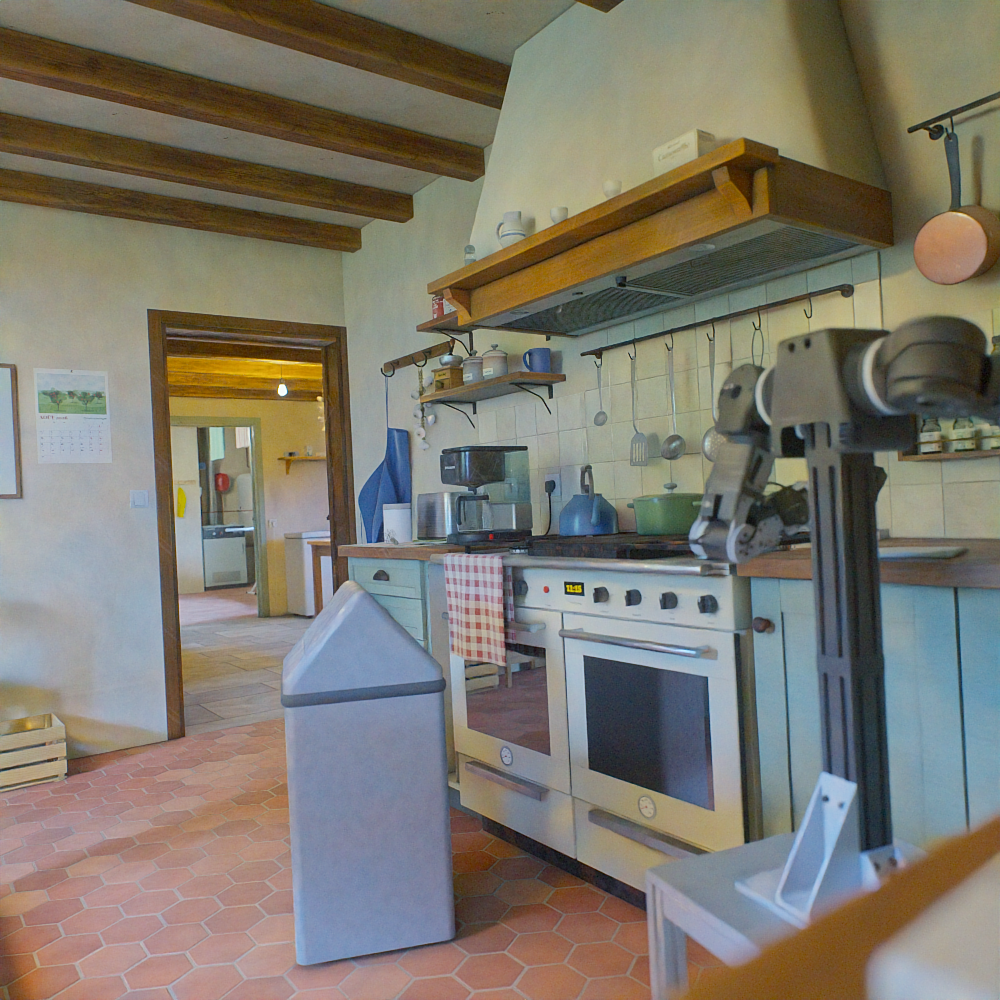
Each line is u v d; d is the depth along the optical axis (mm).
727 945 1092
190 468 11769
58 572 3704
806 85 1955
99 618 3795
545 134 2488
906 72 2036
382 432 4260
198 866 2497
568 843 2209
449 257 3698
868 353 1037
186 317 4049
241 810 2955
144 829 2820
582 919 2069
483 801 2525
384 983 1832
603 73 2306
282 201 3637
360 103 3022
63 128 3064
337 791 1916
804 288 2271
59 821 2936
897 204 2066
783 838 1352
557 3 2474
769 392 1194
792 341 1131
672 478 2680
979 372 970
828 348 1074
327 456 4637
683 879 1225
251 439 8560
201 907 2233
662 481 2716
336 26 2436
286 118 2953
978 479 1927
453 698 2780
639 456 2704
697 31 2025
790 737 1706
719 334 2508
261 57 2686
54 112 2977
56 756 3396
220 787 3220
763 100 1827
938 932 217
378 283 4234
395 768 1948
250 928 2109
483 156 3449
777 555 1724
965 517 1954
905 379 981
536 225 2443
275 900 2254
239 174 3443
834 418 1068
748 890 1165
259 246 4288
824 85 2007
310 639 2017
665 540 2136
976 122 1911
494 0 2444
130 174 3276
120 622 3846
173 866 2508
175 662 3969
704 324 2479
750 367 1252
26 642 3624
